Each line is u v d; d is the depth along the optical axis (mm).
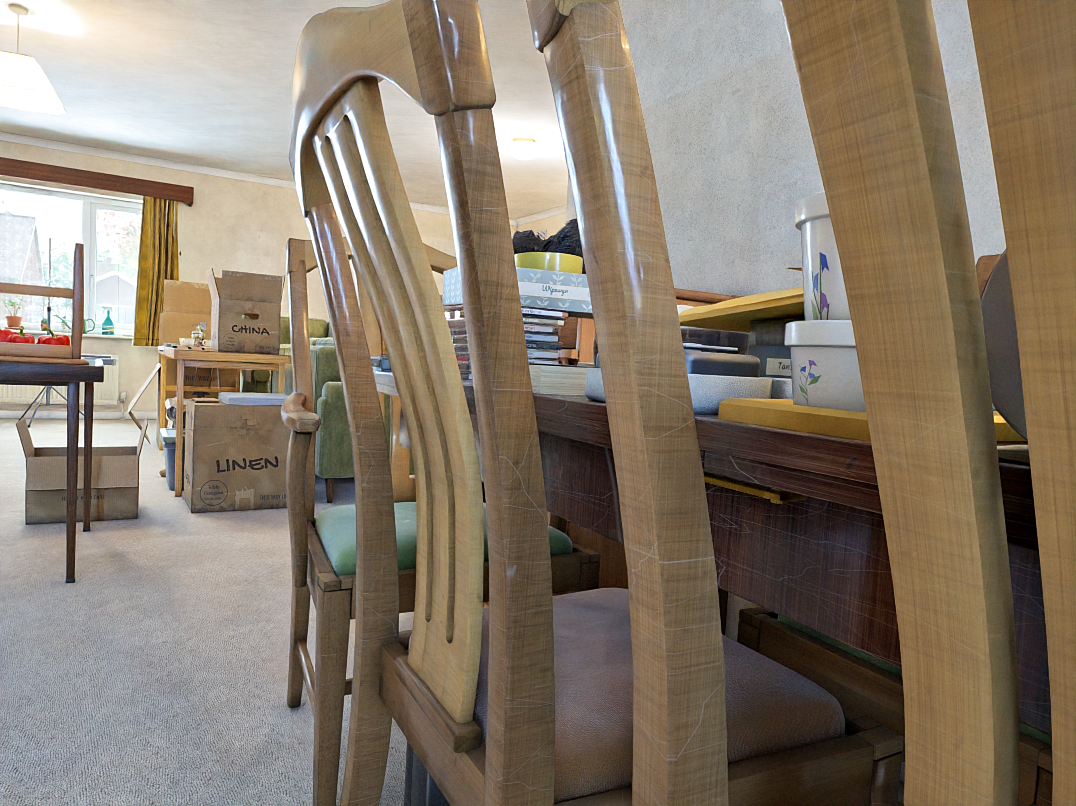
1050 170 174
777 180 1706
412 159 6303
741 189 1806
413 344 645
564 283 922
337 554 1151
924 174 201
